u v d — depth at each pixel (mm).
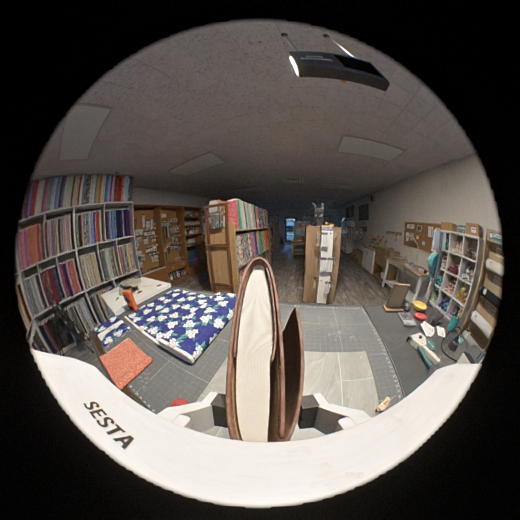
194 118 942
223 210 2489
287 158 2302
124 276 2147
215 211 2331
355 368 355
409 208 1913
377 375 285
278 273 4312
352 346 470
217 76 397
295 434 174
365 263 4135
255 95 714
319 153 1939
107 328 462
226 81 480
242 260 2647
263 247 4008
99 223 1348
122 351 375
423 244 1566
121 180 1558
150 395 240
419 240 1695
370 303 2195
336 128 1115
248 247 2981
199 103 714
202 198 5199
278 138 1597
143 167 1676
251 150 1987
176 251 3962
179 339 502
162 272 3139
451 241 672
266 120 1163
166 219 3453
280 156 2227
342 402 241
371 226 4257
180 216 3735
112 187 1421
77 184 651
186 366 416
